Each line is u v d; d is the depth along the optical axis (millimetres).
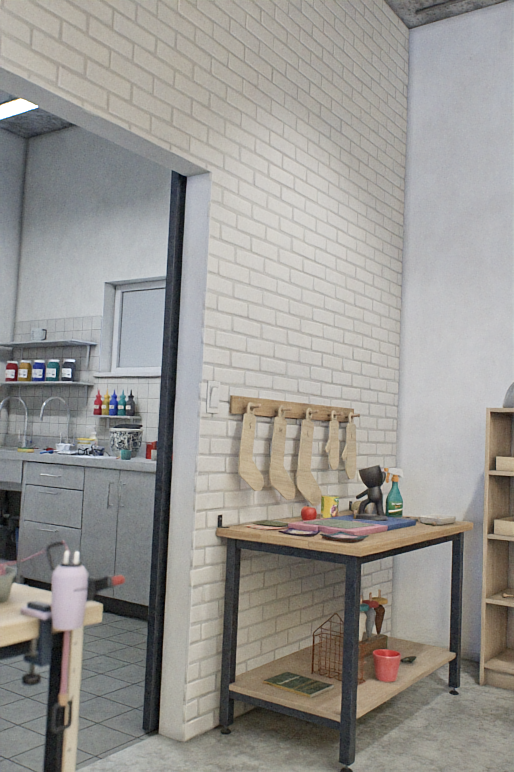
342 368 3624
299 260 3295
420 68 4226
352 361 3703
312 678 2850
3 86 2152
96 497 4514
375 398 3916
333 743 2699
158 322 5402
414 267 4151
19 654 1397
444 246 4061
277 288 3155
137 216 5404
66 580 1355
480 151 3989
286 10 3214
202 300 2764
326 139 3494
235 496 2906
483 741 2777
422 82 4212
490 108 3977
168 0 2593
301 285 3310
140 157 5434
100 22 2335
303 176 3324
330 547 2518
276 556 3140
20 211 6145
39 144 6105
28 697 3016
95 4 2314
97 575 4457
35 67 2129
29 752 2514
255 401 2983
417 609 3985
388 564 4040
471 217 3988
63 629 1355
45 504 4767
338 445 3464
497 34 3987
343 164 3632
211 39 2787
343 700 2479
